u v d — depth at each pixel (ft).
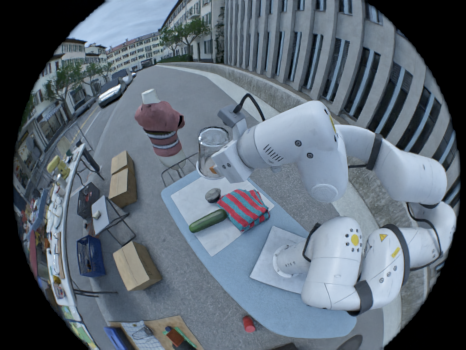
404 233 0.317
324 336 0.637
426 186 0.186
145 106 2.056
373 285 0.288
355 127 0.558
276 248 1.431
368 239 0.531
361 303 0.247
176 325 2.293
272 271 1.271
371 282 0.314
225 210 1.645
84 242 2.987
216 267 1.336
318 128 0.404
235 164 0.731
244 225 1.524
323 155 0.463
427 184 0.179
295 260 0.896
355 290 0.330
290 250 1.068
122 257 2.786
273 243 1.467
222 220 1.566
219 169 0.833
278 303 1.069
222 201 1.732
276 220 1.689
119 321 1.689
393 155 0.364
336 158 0.458
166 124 2.312
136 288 2.453
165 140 2.702
